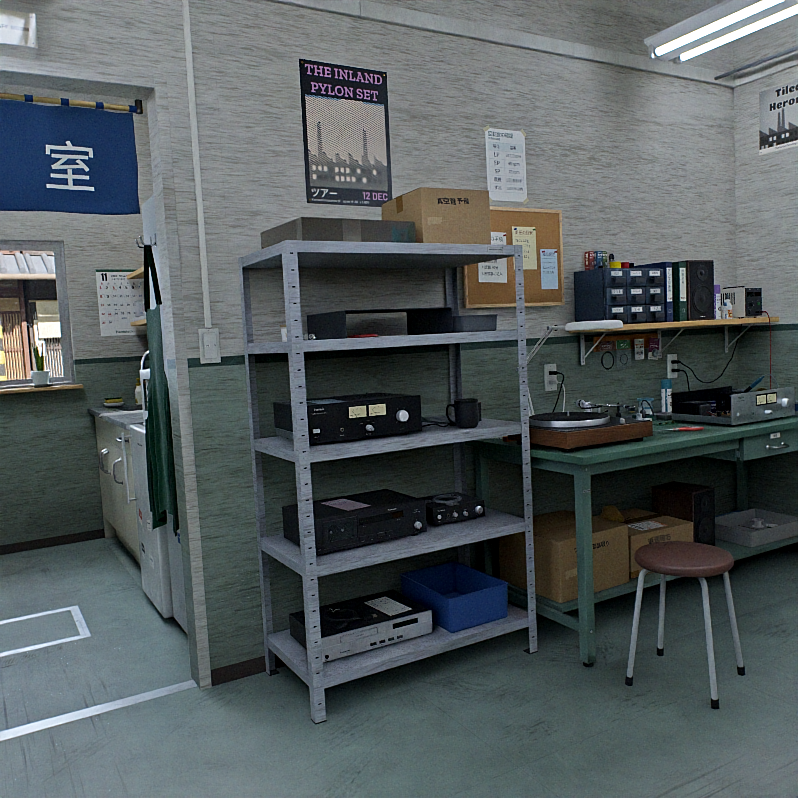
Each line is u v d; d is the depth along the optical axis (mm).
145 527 3396
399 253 2415
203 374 2573
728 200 3907
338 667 2416
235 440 2640
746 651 2694
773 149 3725
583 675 2573
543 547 2876
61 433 4672
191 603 2617
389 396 2602
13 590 3834
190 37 2489
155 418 2944
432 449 3056
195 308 2549
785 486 3827
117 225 4781
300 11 2689
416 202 2562
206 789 2024
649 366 3668
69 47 2319
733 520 3740
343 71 2781
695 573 2320
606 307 3191
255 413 2659
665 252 3688
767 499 3921
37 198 2345
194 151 2513
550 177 3302
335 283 2805
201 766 2136
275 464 2719
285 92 2674
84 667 2850
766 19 2921
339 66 2772
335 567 2349
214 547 2619
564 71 3314
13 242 4543
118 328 4810
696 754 2069
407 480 3002
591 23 3381
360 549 2476
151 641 3070
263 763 2135
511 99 3176
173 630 3178
